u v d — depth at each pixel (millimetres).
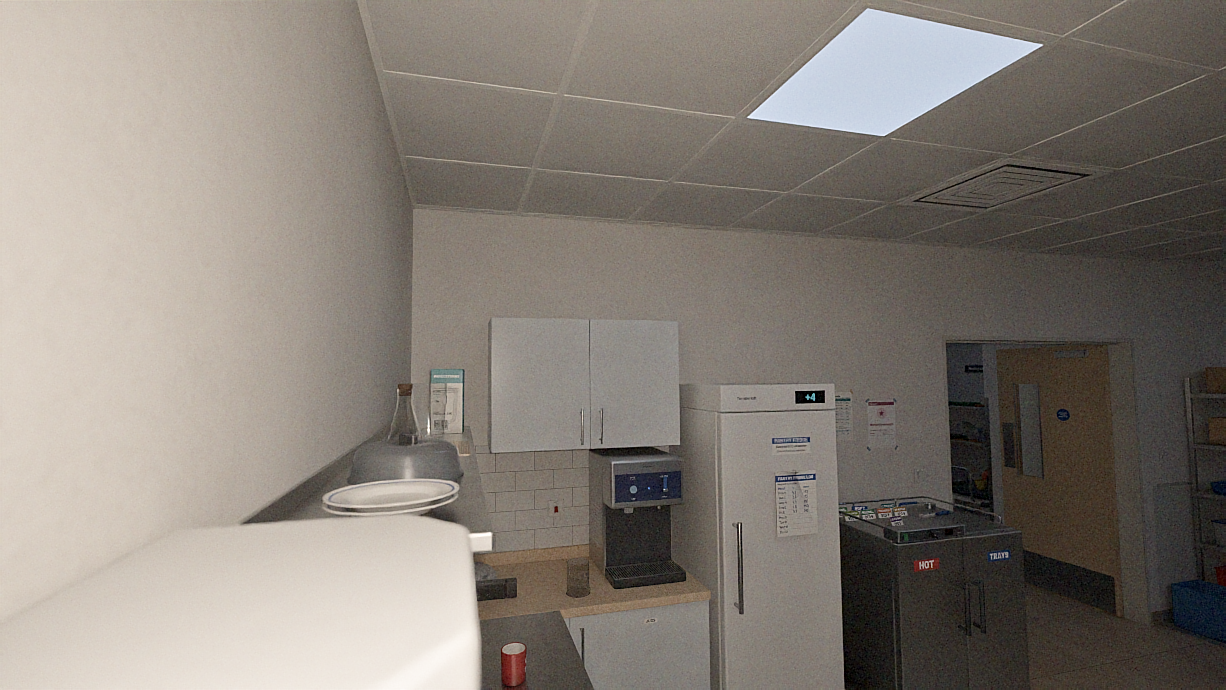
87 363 346
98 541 357
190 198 476
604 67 1498
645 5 1249
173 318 449
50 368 314
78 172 336
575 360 2552
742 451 2393
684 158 2127
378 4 1239
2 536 282
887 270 3468
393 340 1941
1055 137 1957
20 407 293
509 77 1544
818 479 2488
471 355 2746
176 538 406
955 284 3610
